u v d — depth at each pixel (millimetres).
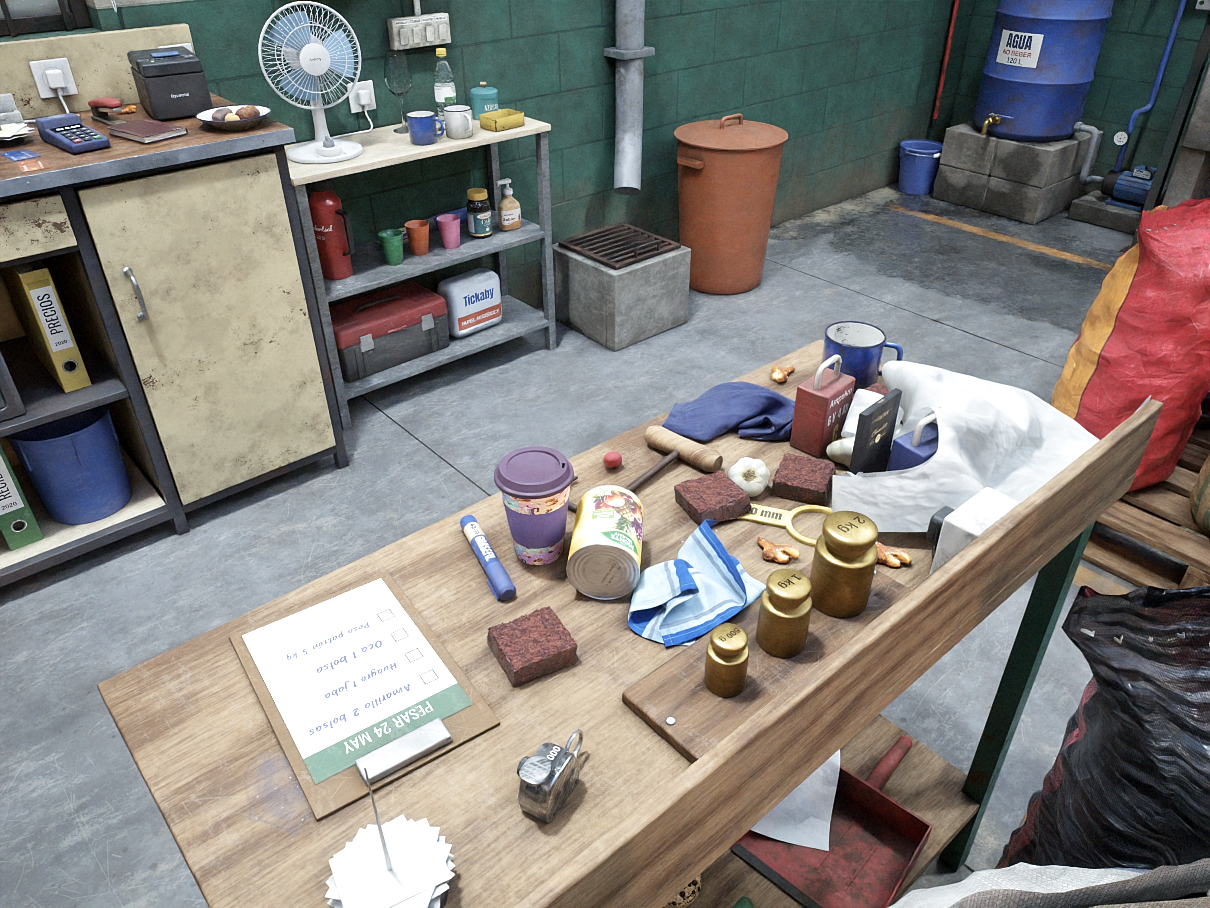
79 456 2189
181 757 776
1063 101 4171
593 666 862
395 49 2717
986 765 1440
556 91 3208
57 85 2166
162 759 775
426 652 871
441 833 715
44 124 1969
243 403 2337
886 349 3276
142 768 767
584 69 3248
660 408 2934
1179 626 811
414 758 765
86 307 2206
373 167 2510
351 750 776
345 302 2925
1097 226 4346
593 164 3462
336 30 2612
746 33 3708
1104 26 4060
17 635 2089
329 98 2682
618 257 3451
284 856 699
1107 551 2289
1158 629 812
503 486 924
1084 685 1949
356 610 920
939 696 1926
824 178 4486
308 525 2428
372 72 2735
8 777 1766
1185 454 2440
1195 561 2080
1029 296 3662
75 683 1967
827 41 4065
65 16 2216
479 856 698
